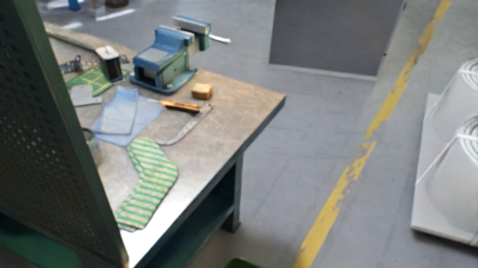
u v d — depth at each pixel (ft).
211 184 3.456
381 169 7.411
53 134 1.873
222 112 4.061
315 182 7.145
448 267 5.984
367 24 8.499
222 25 11.327
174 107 4.042
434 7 12.483
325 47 9.102
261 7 12.216
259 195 6.902
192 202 3.250
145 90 4.302
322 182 7.148
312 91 9.133
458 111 6.956
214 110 4.081
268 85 9.265
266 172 7.293
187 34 4.271
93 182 2.110
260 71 9.679
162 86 4.246
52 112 1.728
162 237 3.021
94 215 2.369
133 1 12.324
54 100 1.650
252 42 10.675
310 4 8.422
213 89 4.342
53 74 1.589
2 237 5.236
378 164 7.502
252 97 4.254
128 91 4.229
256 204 6.760
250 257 6.033
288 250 6.134
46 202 2.622
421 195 6.465
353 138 8.011
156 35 4.314
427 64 10.072
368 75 9.424
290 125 8.257
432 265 6.002
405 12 12.184
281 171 7.319
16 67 1.608
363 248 6.188
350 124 8.321
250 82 9.336
